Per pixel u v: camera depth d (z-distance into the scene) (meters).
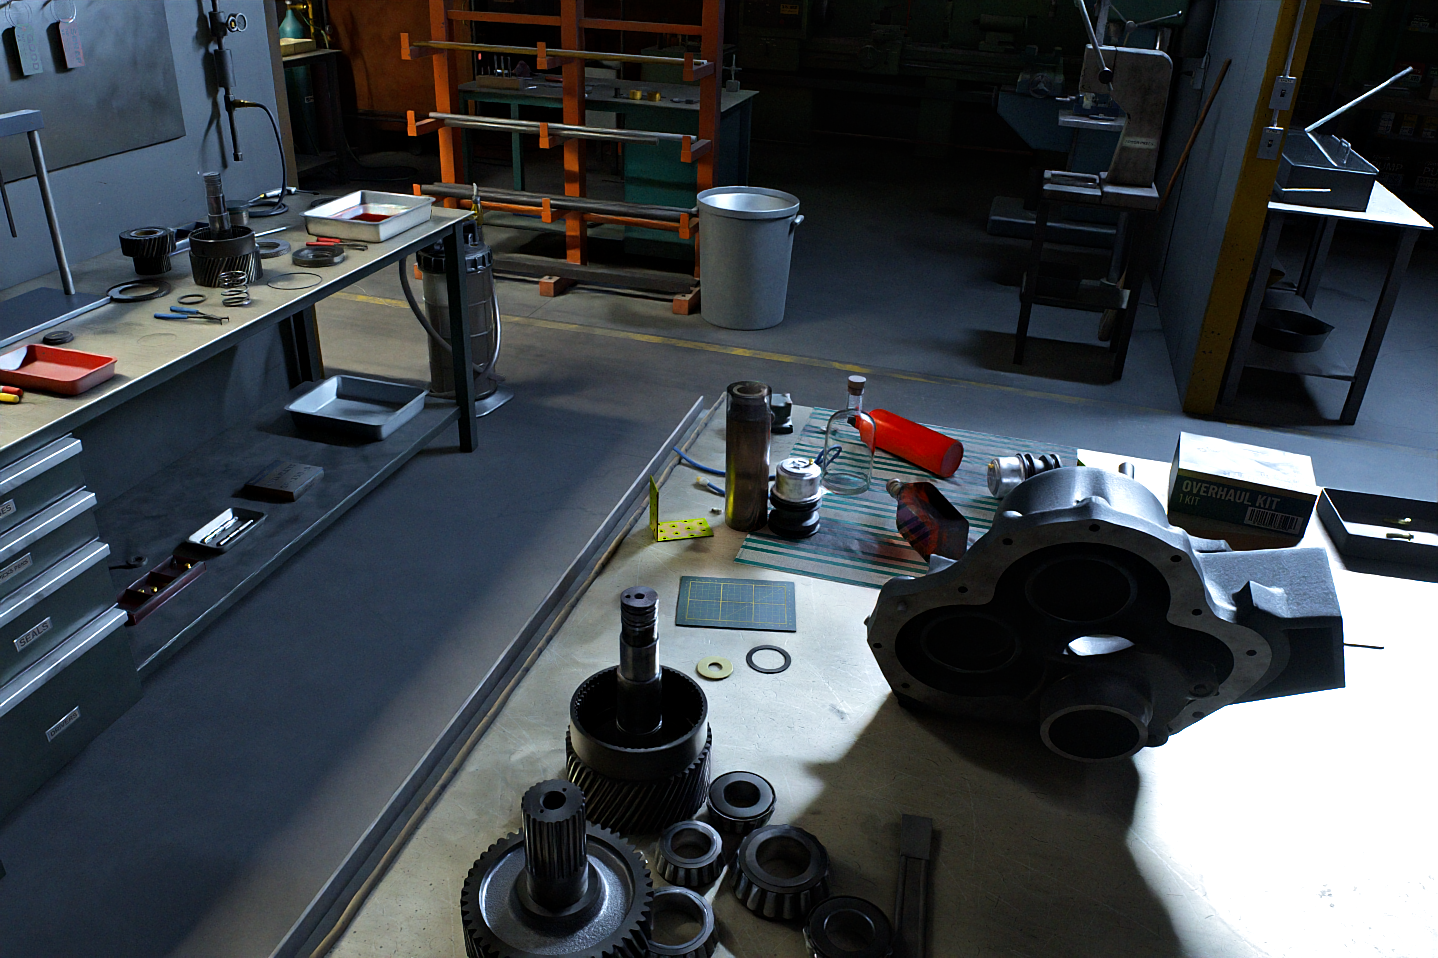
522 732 1.381
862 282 5.826
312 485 3.217
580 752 1.224
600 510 3.528
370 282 5.494
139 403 3.212
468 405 3.770
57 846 2.188
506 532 3.381
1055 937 1.130
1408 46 8.243
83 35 2.760
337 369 4.475
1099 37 4.314
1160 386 4.695
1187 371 4.494
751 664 1.524
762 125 9.162
